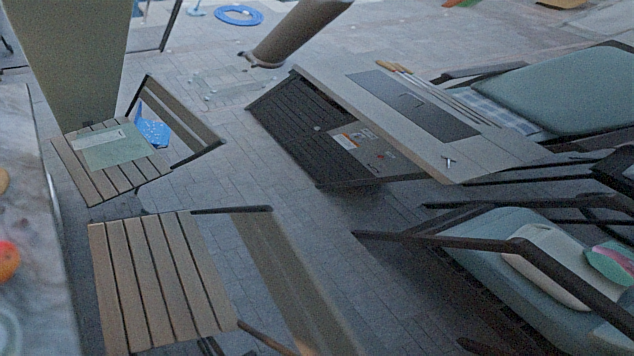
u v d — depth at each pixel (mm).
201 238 627
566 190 1496
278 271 414
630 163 1084
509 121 1339
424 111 1101
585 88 1214
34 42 579
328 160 1348
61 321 289
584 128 1207
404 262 1218
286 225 1320
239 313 1075
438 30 2720
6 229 352
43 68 683
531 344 843
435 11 3020
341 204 1403
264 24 2706
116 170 746
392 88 1197
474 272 941
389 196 1442
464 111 1111
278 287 414
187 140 620
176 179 1477
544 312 819
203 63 2223
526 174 1561
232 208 506
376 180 1141
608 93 1169
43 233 350
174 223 650
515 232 969
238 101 1919
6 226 355
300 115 1429
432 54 2411
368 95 1164
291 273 388
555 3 3105
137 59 2236
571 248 872
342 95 1159
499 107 1412
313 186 1471
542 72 1306
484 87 1451
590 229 1347
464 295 957
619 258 789
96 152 785
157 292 552
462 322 1072
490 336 1044
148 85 668
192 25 2652
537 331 858
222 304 541
